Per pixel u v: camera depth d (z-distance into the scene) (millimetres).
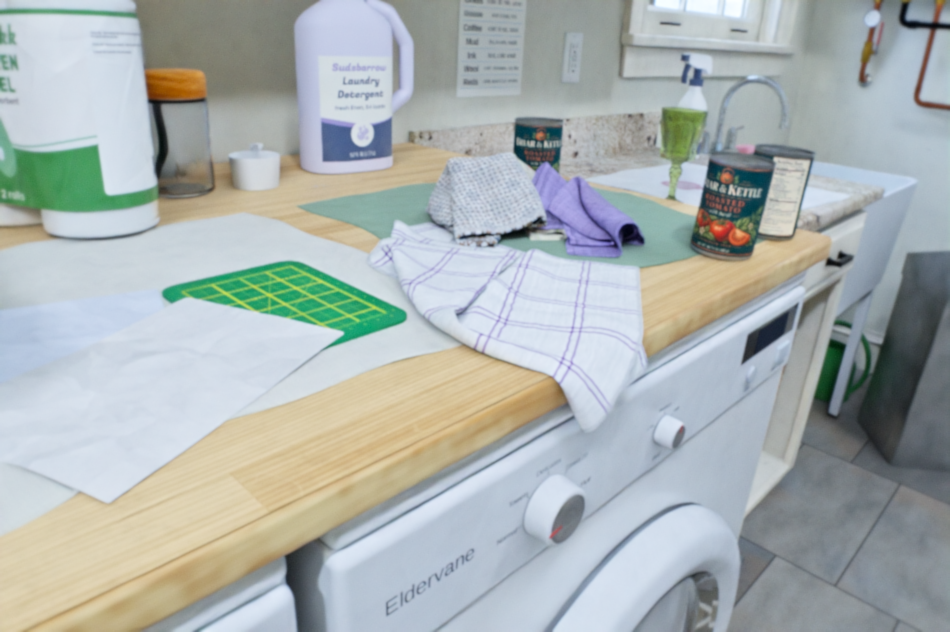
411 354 463
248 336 471
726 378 700
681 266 674
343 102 971
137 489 320
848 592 1596
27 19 582
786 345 806
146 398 392
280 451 355
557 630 583
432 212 772
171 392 400
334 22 926
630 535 683
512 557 491
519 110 1528
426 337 492
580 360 466
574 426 501
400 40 1042
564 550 564
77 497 312
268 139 1115
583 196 777
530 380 439
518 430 452
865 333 2696
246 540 302
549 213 752
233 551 298
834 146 2611
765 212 766
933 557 1716
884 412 2164
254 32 1040
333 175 1006
